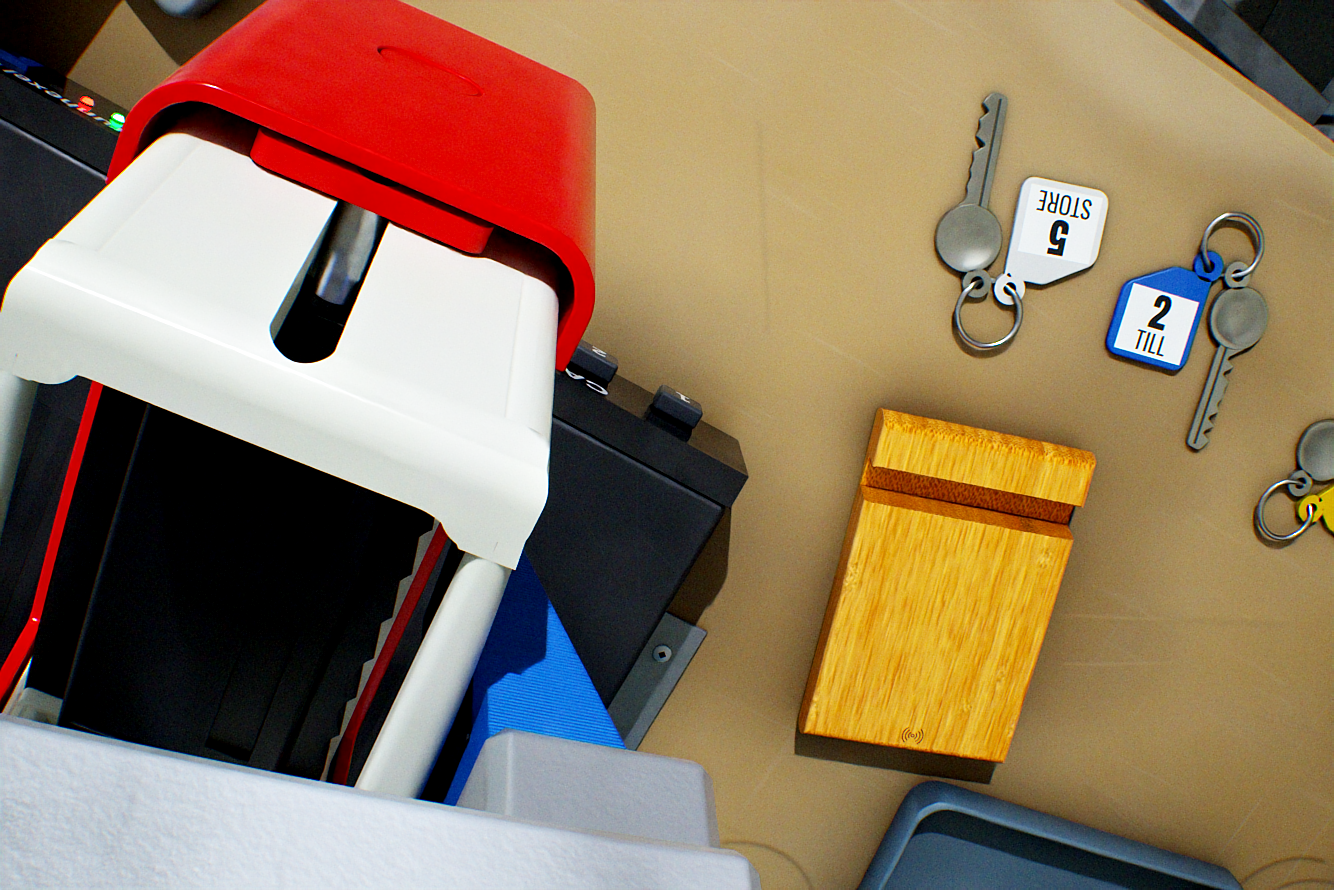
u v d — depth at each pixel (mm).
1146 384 471
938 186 450
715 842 95
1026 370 468
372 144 109
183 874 62
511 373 99
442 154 115
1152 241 458
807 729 481
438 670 97
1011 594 471
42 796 62
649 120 439
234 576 127
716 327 459
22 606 420
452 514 91
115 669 132
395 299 99
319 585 128
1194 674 503
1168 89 444
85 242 84
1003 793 513
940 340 464
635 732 496
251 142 112
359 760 439
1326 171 453
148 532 124
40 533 413
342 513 125
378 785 102
